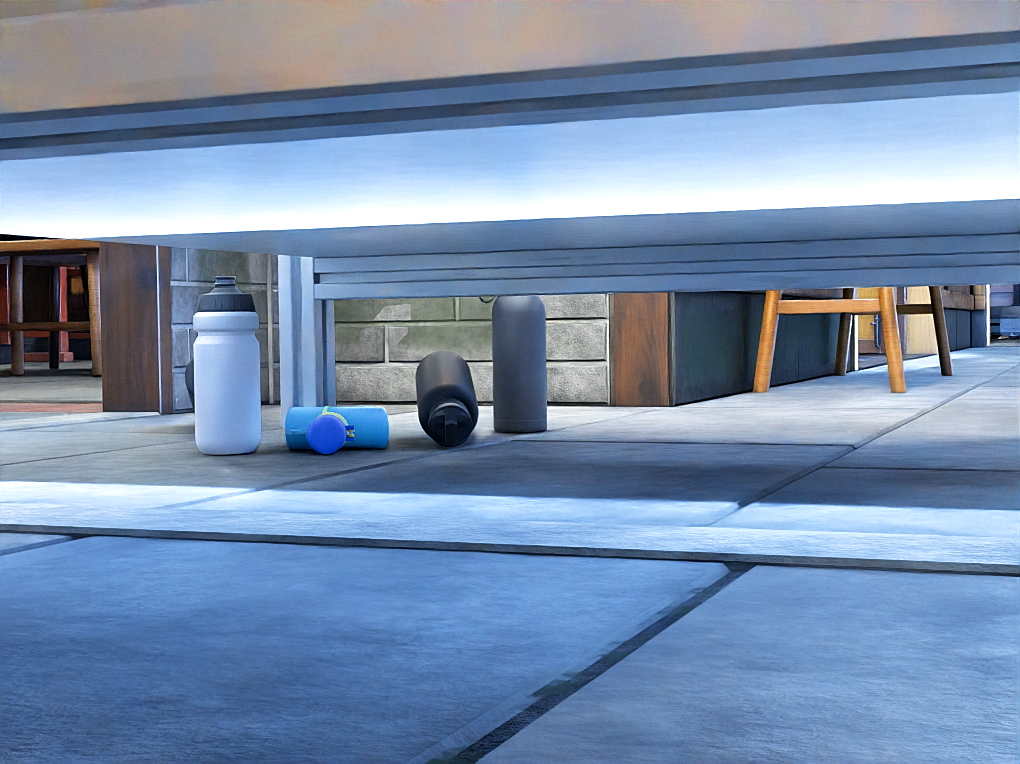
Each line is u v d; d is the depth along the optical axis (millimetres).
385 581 838
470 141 717
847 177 919
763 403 2701
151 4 264
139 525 1057
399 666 625
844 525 1049
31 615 751
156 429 2211
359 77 248
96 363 4995
